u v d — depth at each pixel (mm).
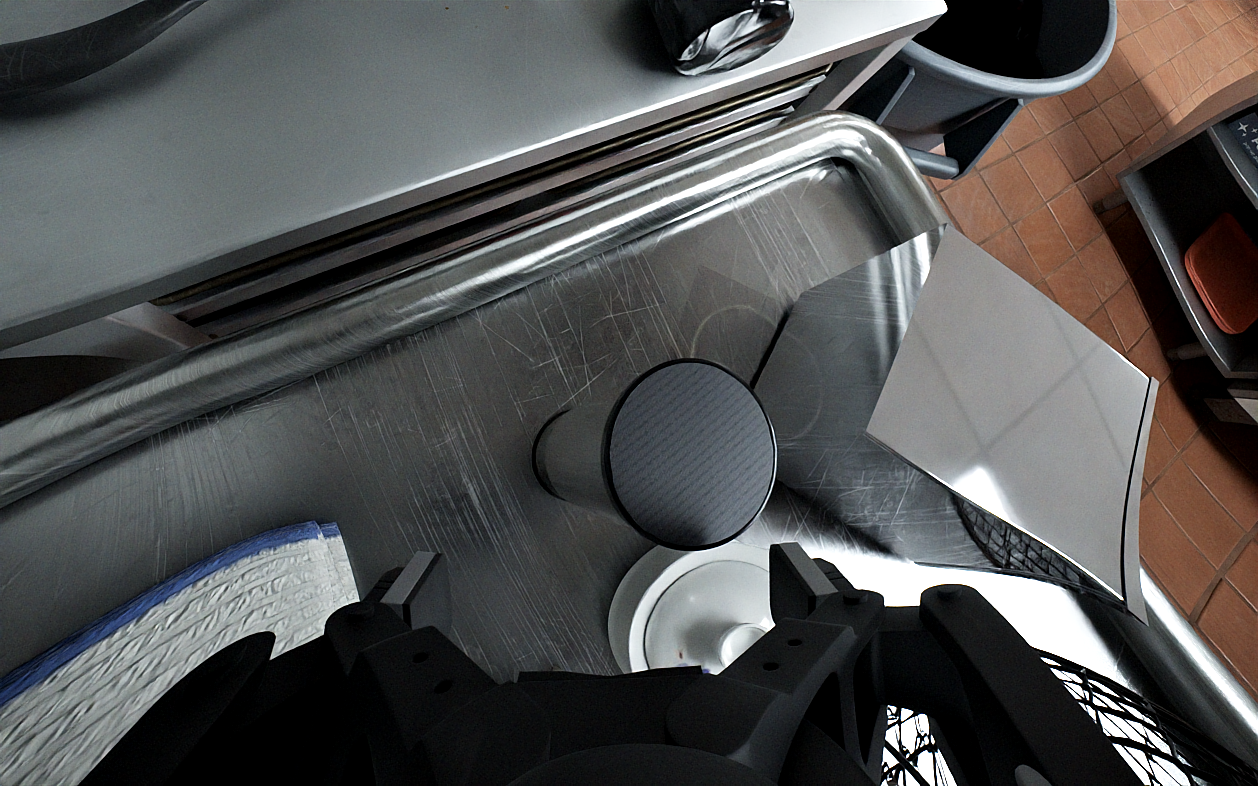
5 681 286
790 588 139
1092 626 425
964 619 103
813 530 406
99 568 302
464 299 377
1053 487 279
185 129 330
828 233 504
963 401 286
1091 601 432
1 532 303
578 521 373
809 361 373
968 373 293
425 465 363
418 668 87
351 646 100
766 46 429
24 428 287
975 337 302
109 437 292
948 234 323
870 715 106
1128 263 1783
